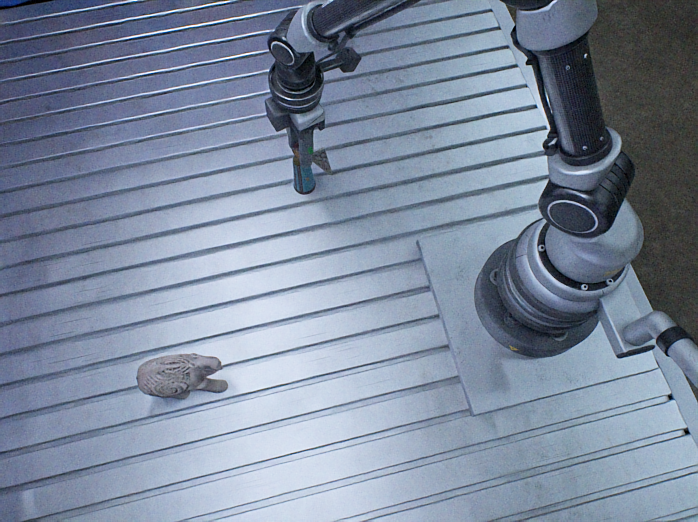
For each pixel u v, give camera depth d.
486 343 0.796
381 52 1.047
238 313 0.834
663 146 1.870
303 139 0.750
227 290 0.849
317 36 0.557
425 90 0.998
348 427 0.767
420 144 0.952
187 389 0.731
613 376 0.776
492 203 0.906
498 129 0.963
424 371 0.797
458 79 1.023
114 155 0.948
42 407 0.781
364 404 0.791
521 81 1.005
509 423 0.768
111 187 0.923
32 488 0.740
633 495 0.730
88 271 0.863
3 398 0.786
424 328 0.823
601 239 0.559
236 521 0.722
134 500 0.734
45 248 0.879
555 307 0.660
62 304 0.842
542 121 0.970
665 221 1.758
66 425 0.771
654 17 2.101
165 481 0.741
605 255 0.570
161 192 0.918
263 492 0.735
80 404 0.794
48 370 0.802
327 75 1.014
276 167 0.936
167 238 0.885
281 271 0.861
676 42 2.051
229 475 0.755
